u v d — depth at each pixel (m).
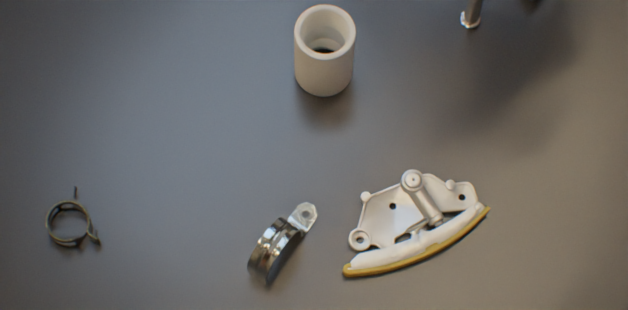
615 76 1.099
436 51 1.104
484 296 1.038
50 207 1.058
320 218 1.057
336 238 1.052
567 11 1.117
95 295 1.035
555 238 1.054
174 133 1.079
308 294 1.038
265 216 1.057
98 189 1.063
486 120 1.085
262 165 1.071
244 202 1.061
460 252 1.049
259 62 1.099
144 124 1.081
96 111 1.084
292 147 1.076
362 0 1.118
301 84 1.087
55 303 1.033
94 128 1.079
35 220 1.054
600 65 1.102
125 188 1.064
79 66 1.097
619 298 1.039
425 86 1.094
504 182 1.068
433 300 1.037
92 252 1.046
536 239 1.053
